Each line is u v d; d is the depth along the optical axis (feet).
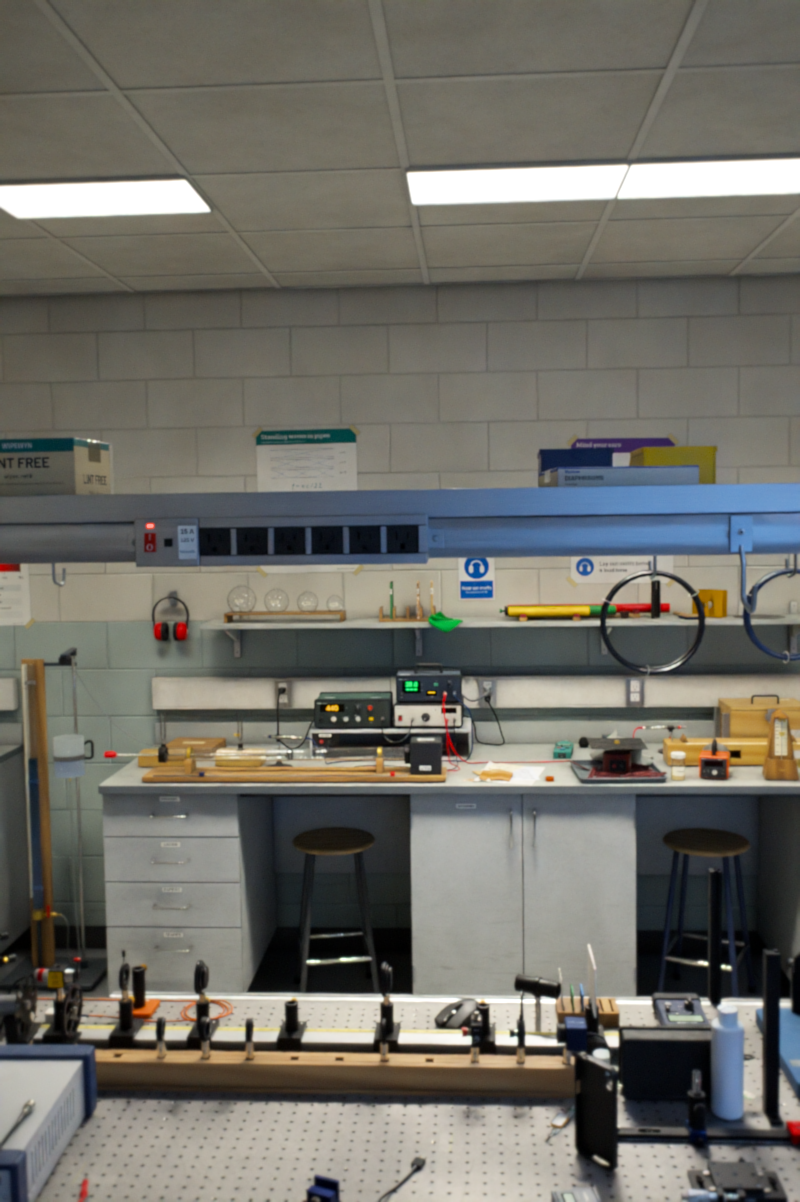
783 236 12.582
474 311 14.827
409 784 12.857
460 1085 5.921
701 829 14.082
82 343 15.175
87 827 15.629
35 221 11.500
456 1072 5.918
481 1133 5.541
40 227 11.694
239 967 13.184
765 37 7.322
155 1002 7.028
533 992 6.532
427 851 12.953
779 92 8.281
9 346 15.239
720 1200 4.901
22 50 7.352
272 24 7.022
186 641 15.364
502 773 13.135
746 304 14.607
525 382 14.848
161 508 4.054
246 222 11.659
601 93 8.249
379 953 15.394
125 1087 6.009
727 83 8.093
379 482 15.056
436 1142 5.467
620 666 15.024
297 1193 5.069
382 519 3.910
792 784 12.587
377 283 14.764
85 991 14.286
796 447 14.690
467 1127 5.597
